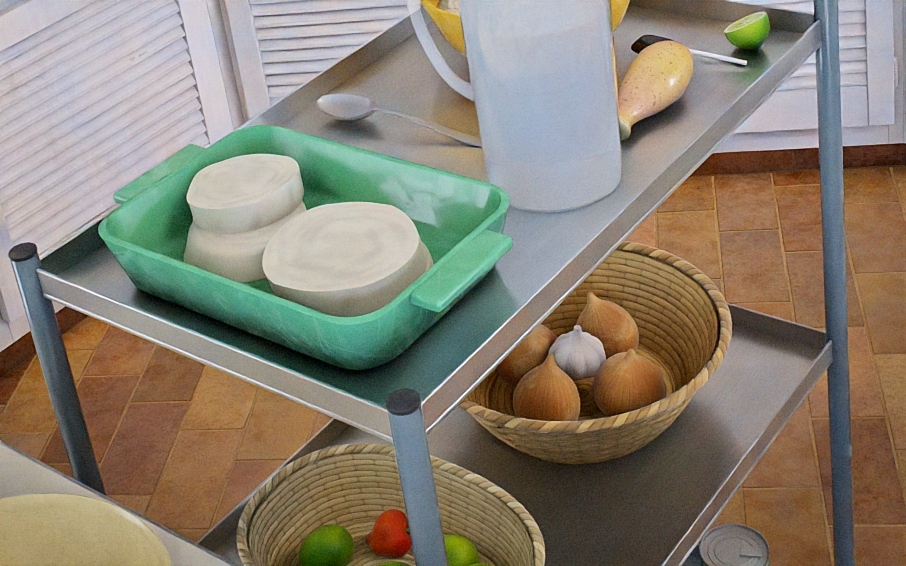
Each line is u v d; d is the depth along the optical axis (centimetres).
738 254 260.7
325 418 236.5
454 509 134.2
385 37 147.6
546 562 131.6
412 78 142.1
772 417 141.1
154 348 260.6
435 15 135.8
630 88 127.0
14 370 260.4
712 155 283.4
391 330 100.4
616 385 143.0
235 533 140.5
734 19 142.9
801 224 266.2
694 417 145.9
